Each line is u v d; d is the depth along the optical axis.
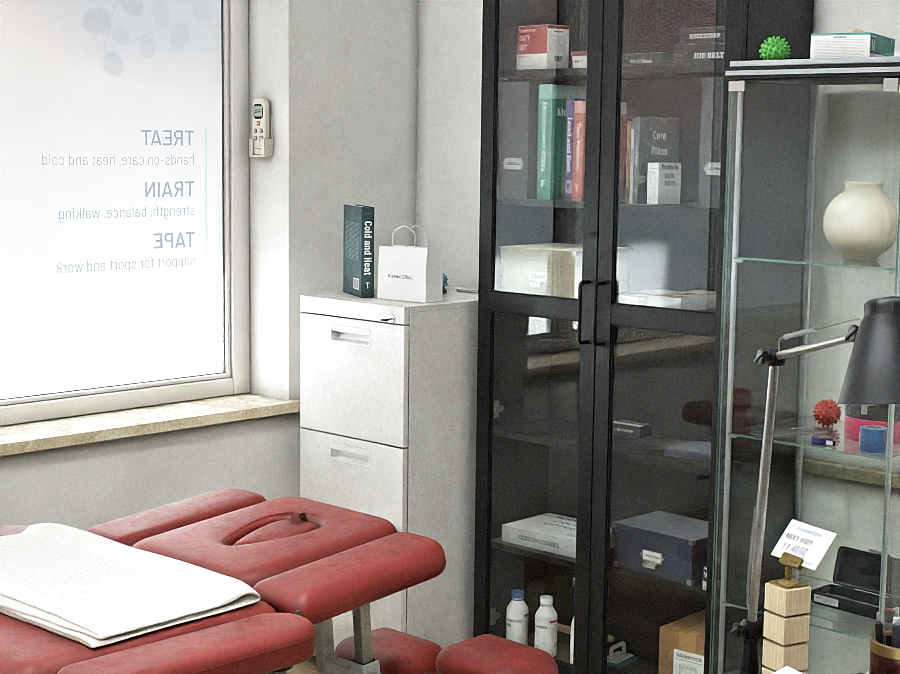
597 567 3.965
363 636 3.039
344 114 4.505
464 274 4.631
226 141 4.438
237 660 2.551
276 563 3.021
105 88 4.156
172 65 4.301
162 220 4.326
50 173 4.062
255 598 2.801
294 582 2.906
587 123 3.873
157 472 4.154
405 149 4.692
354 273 4.290
